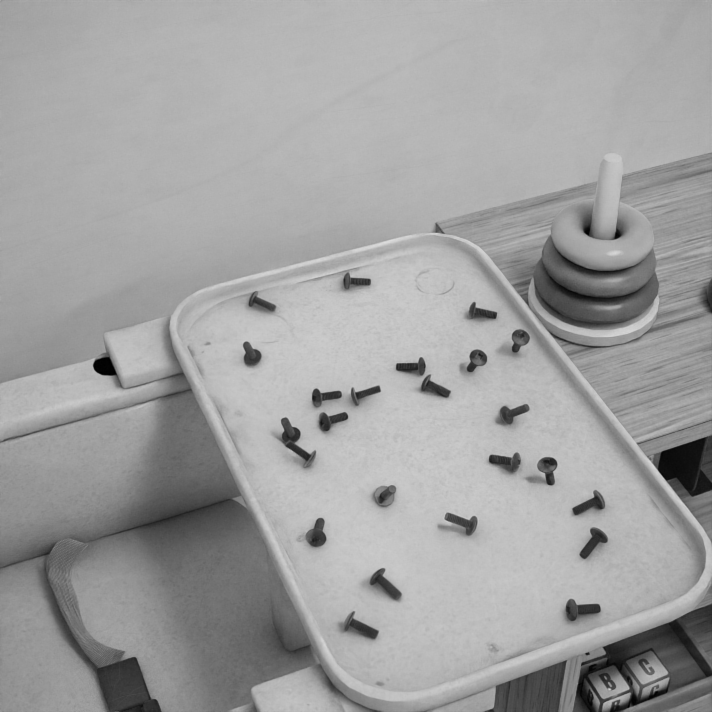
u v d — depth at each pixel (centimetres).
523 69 123.0
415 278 111.6
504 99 124.4
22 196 111.1
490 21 118.3
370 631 84.5
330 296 109.9
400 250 113.7
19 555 111.5
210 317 108.0
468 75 121.1
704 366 115.0
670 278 123.9
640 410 111.1
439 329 106.8
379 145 122.1
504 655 83.8
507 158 129.1
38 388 104.7
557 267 115.1
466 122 124.4
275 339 106.0
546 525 91.6
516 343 102.7
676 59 129.5
